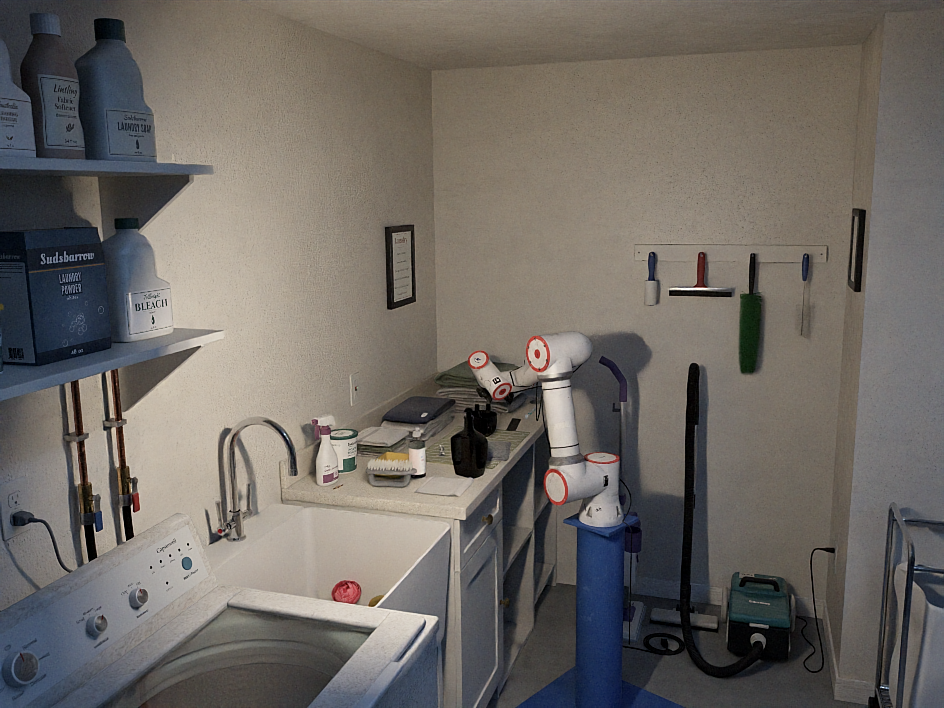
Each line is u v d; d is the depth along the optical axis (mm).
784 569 3679
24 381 1396
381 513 2610
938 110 2664
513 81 3681
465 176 3821
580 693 2908
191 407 2259
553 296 3790
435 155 3848
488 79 3713
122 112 1708
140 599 1762
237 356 2451
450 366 4004
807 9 2600
